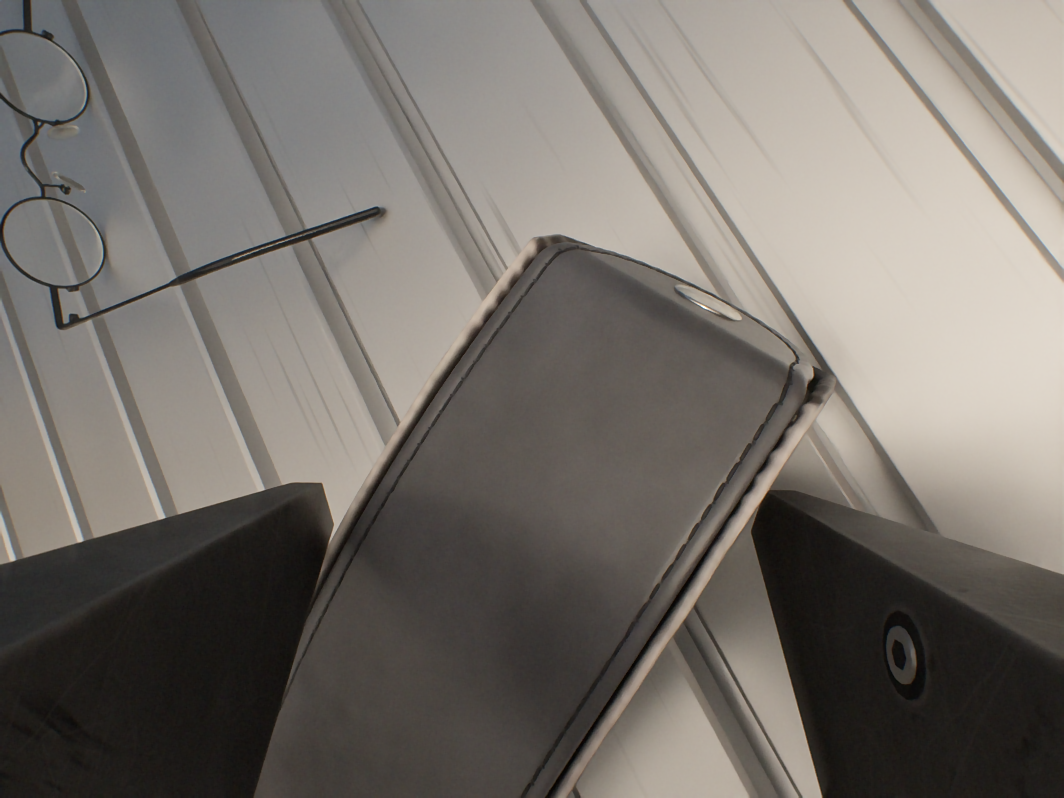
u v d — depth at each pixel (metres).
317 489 0.117
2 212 0.309
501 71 0.185
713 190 0.159
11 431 0.309
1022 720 0.054
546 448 0.110
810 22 0.149
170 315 0.254
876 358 0.144
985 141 0.144
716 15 0.158
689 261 0.162
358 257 0.210
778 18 0.152
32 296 0.299
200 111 0.244
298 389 0.223
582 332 0.112
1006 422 0.133
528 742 0.106
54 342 0.291
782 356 0.108
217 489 0.243
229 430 0.240
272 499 0.104
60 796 0.055
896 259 0.142
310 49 0.219
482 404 0.116
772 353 0.107
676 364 0.106
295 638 0.107
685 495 0.101
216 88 0.242
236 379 0.250
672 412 0.104
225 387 0.244
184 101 0.248
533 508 0.109
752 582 0.156
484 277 0.195
